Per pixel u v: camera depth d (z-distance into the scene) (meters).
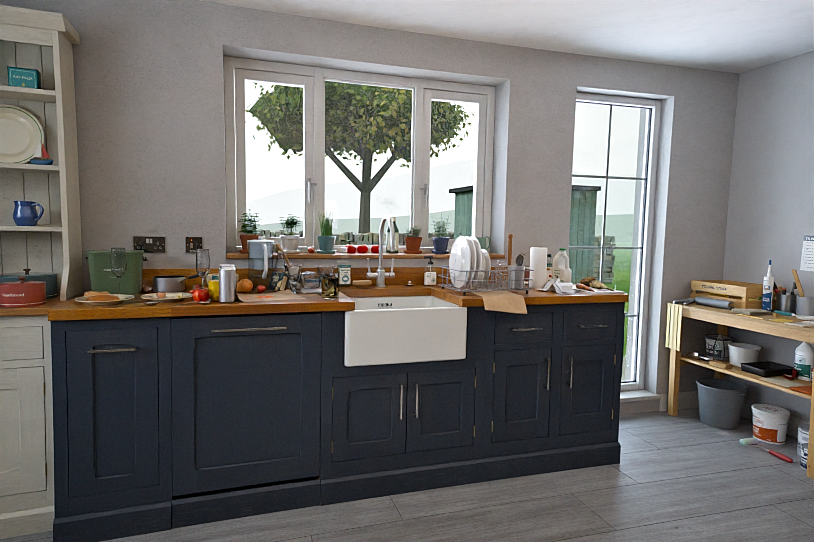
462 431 2.568
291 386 2.301
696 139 3.590
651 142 3.623
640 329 3.729
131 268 2.396
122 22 2.504
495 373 2.597
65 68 2.324
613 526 2.252
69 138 2.353
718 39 3.011
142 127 2.564
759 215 3.509
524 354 2.638
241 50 2.720
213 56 2.633
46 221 2.447
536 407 2.694
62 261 2.479
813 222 3.198
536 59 3.176
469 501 2.418
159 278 2.477
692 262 3.671
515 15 2.685
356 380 2.380
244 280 2.523
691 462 2.892
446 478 2.540
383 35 2.882
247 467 2.265
